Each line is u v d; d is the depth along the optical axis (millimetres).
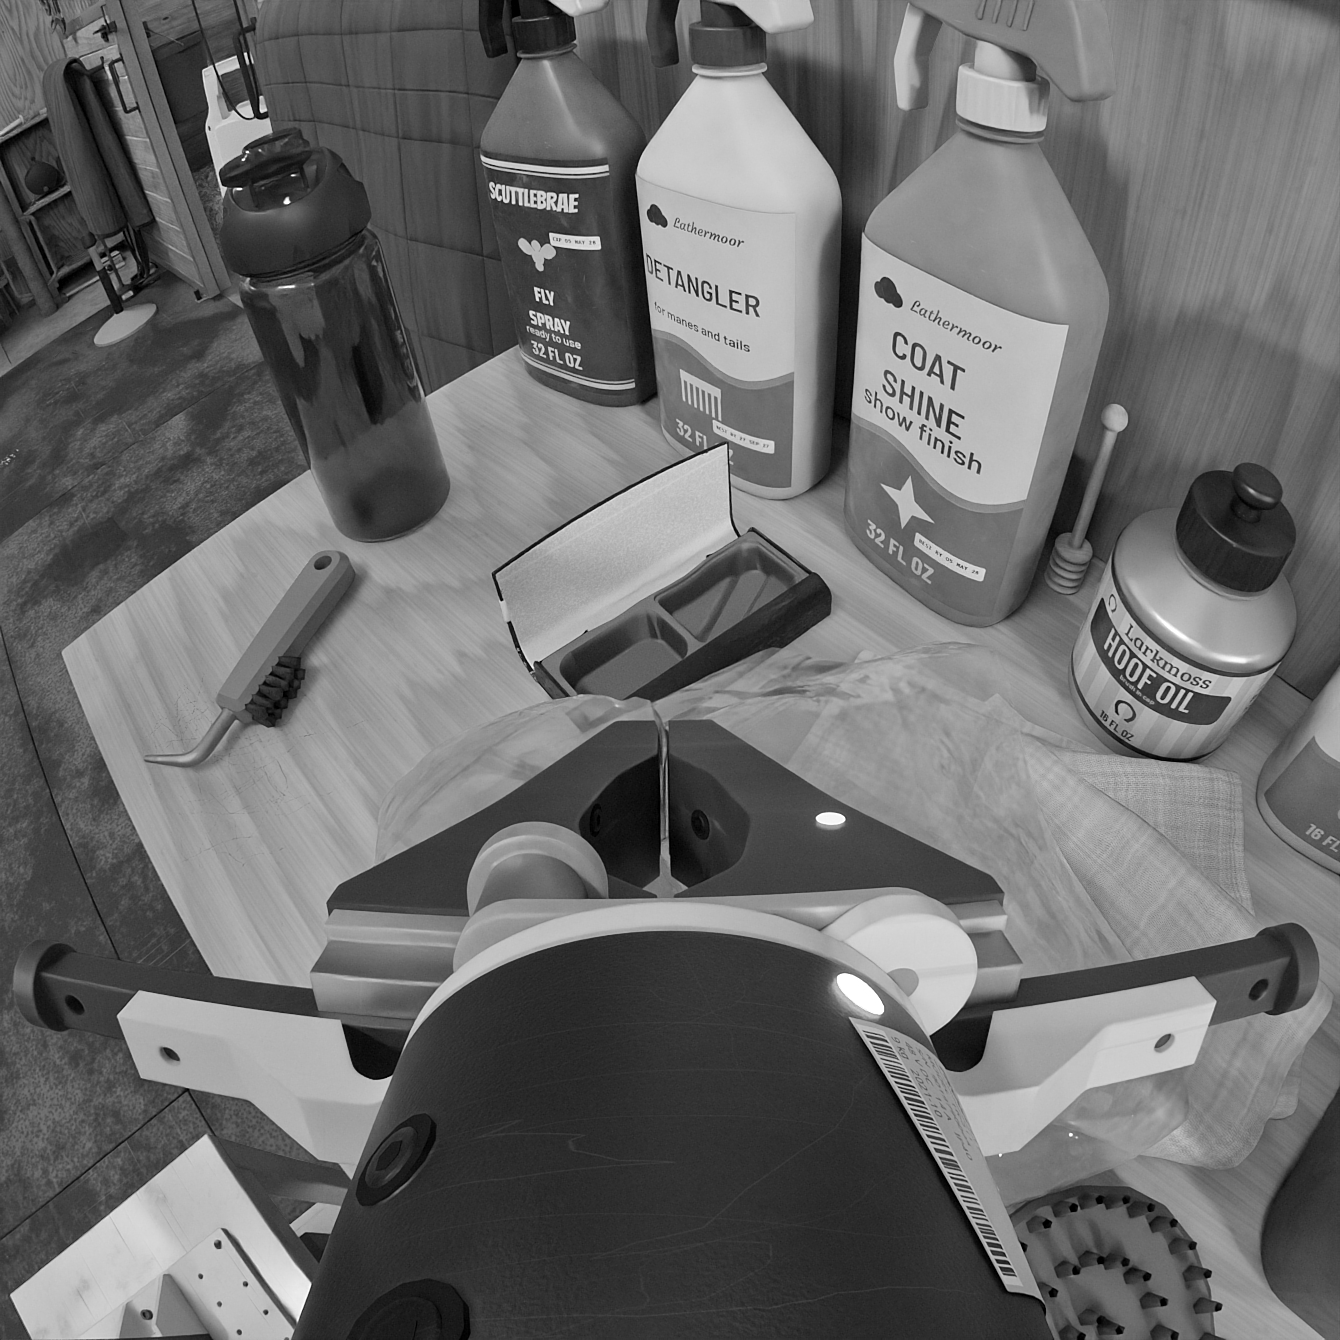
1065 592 395
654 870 159
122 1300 484
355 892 102
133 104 2110
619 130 385
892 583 410
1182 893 274
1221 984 87
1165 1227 185
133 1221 534
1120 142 260
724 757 152
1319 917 274
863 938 73
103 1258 507
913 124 326
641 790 152
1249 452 301
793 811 128
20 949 1186
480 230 816
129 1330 440
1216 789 304
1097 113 258
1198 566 271
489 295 877
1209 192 245
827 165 325
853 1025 59
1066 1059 76
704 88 307
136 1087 1038
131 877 1278
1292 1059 232
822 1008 60
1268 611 269
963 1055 88
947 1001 75
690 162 330
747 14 268
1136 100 242
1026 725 349
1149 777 309
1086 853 291
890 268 295
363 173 904
